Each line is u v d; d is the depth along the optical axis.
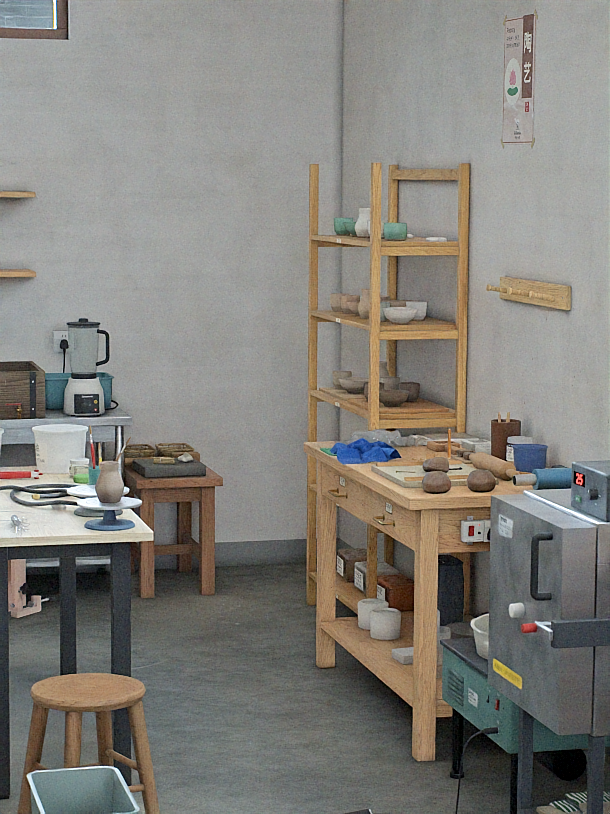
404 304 7.459
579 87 5.963
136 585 8.271
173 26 8.358
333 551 6.848
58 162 8.303
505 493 5.762
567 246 6.085
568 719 4.458
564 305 6.070
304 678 6.750
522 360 6.490
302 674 6.805
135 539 5.366
